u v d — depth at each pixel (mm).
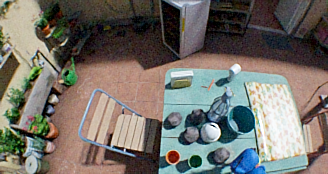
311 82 1691
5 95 1277
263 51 2063
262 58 1996
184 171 783
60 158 1620
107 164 1548
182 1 1415
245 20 2036
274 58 1978
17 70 1438
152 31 2500
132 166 1517
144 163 1520
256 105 878
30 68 1668
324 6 1284
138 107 1832
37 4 1512
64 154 1641
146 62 2156
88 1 2179
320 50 1981
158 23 2606
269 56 2005
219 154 736
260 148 758
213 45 2196
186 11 1413
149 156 1550
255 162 376
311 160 1201
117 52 2340
